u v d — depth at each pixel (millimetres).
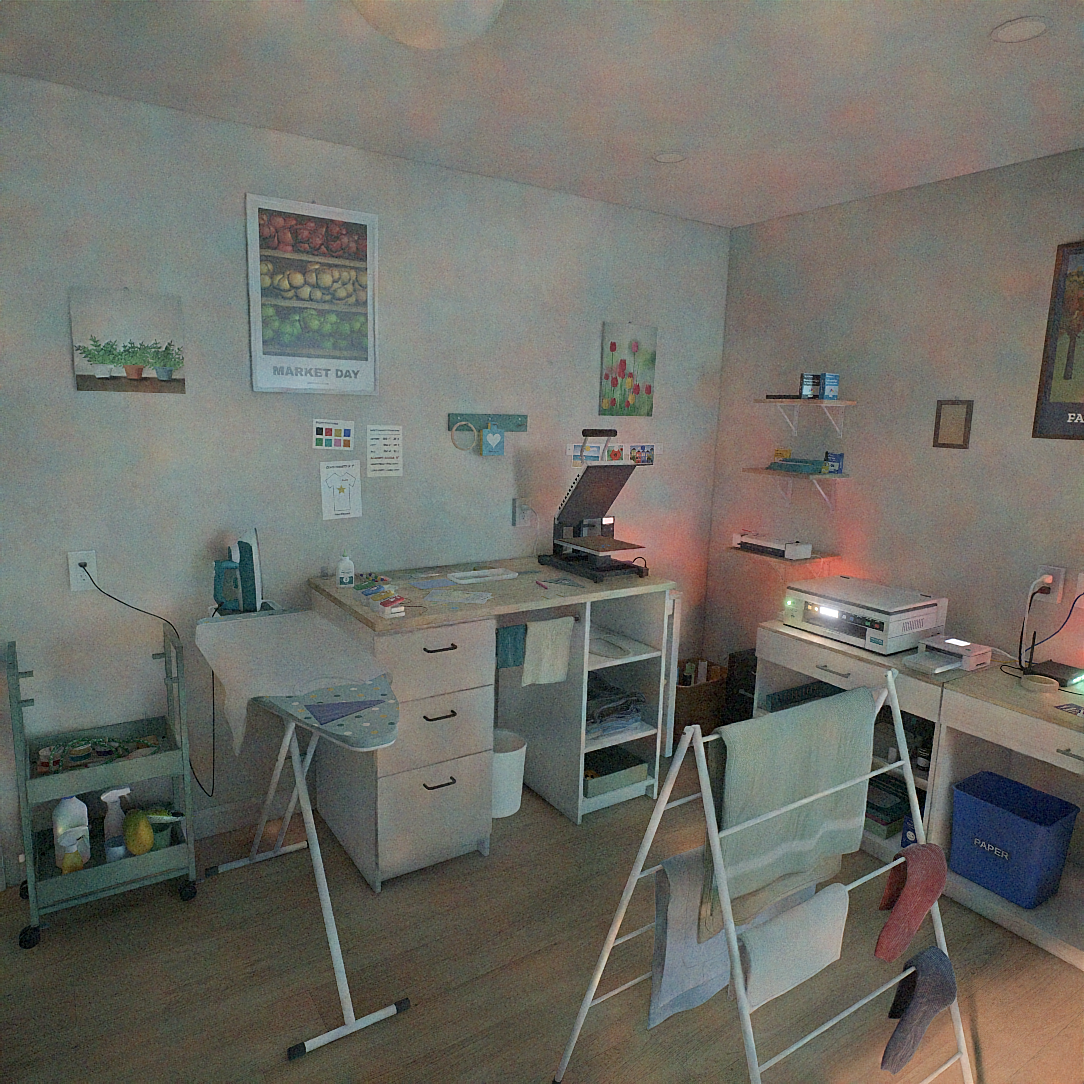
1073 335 2490
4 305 2181
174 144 2345
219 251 2461
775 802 1443
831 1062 1859
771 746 1403
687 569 3864
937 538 2926
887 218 2999
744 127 2350
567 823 2888
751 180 2887
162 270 2382
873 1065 1854
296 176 2552
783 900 1712
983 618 2805
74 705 2444
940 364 2868
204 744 2688
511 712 3232
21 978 2049
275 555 2717
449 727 2474
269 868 2559
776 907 1709
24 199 2167
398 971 2114
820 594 2868
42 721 2402
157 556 2507
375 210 2714
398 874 2537
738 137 2437
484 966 2142
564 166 2784
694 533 3850
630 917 2366
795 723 1454
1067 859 2608
